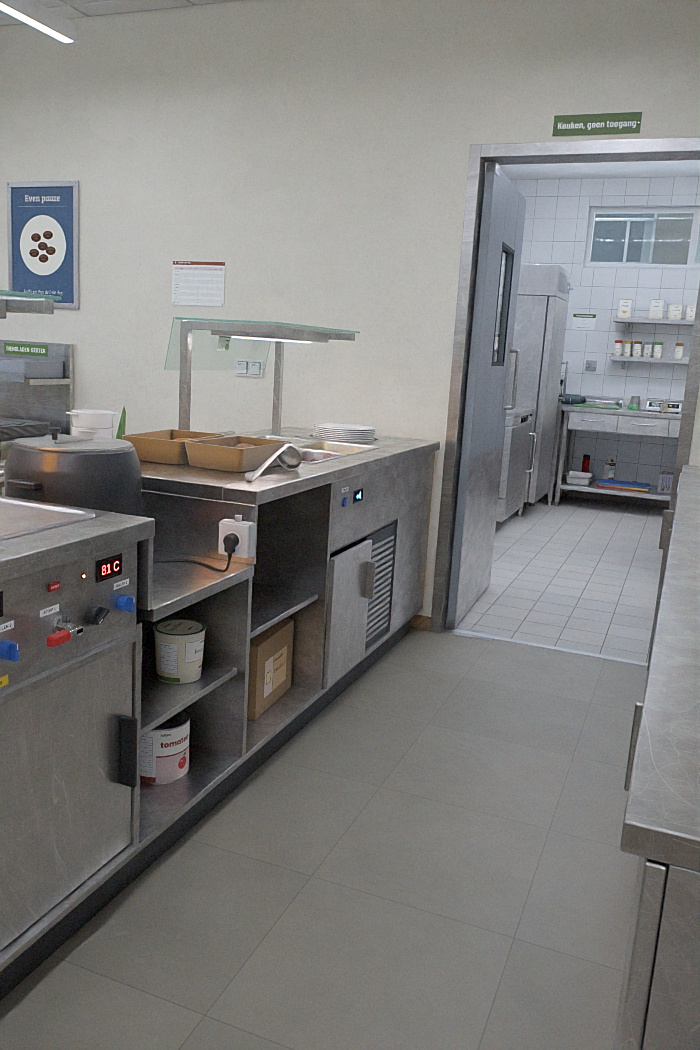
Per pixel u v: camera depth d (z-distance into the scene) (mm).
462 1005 1717
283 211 3980
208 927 1902
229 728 2399
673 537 1937
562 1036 1653
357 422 4008
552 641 3990
